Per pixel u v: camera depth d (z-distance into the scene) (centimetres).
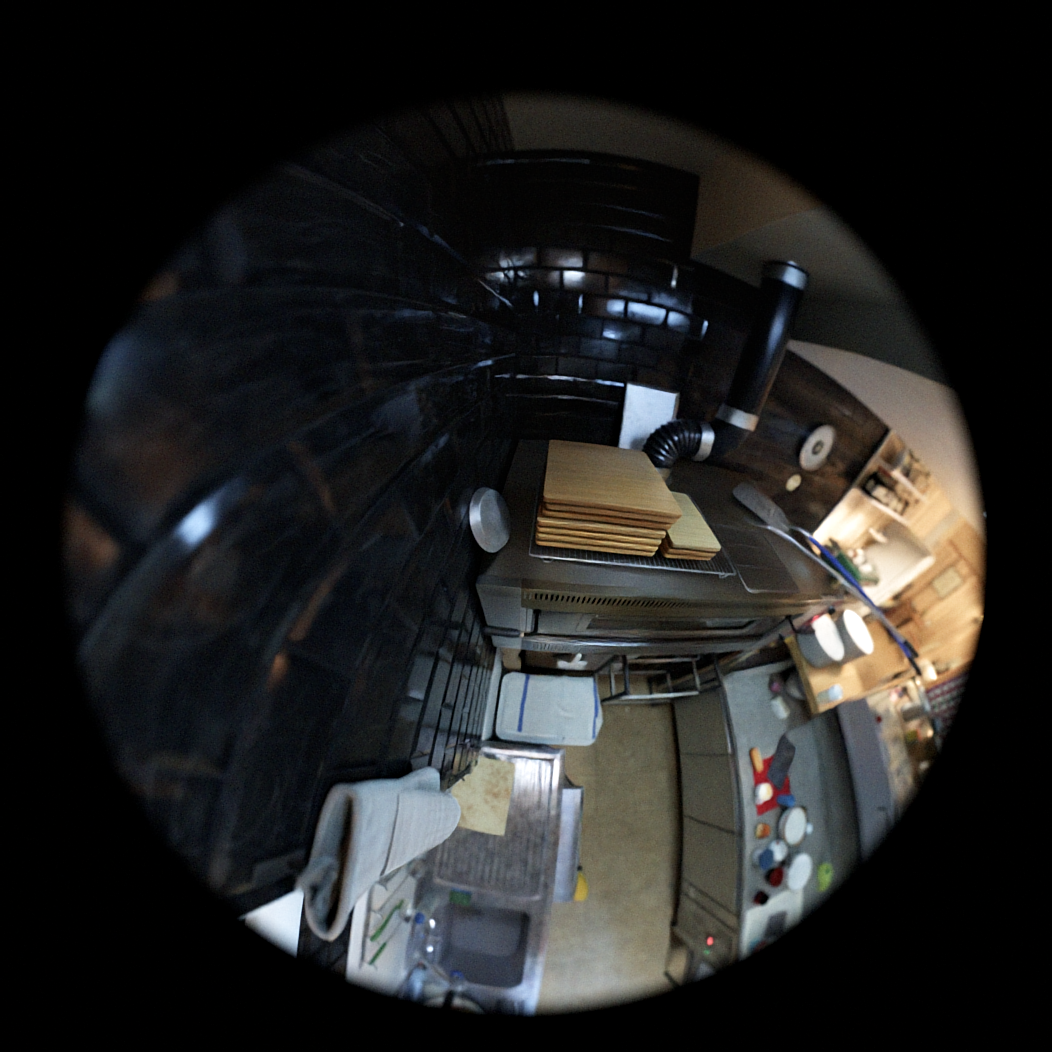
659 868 74.1
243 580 8.4
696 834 73.7
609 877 76.1
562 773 82.7
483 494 55.2
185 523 5.0
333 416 13.8
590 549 59.3
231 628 7.4
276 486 10.1
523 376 98.3
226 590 7.3
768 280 27.6
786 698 89.9
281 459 10.2
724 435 72.3
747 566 57.7
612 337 78.7
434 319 23.1
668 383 89.0
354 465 17.1
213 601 6.5
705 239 31.4
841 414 61.5
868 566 96.2
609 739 154.0
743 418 63.8
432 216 12.9
